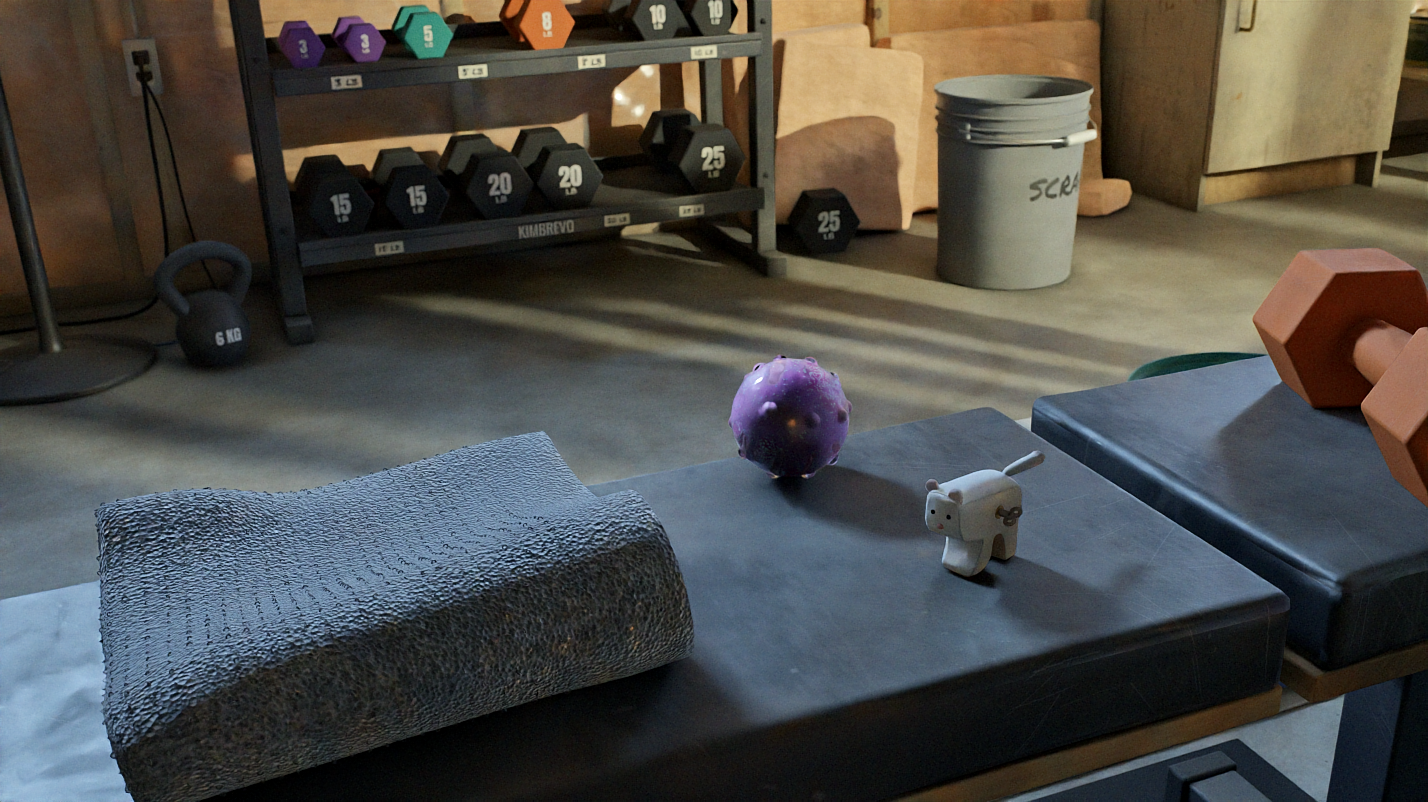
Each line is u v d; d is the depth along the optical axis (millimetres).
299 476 1917
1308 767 1248
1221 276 2659
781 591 680
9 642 660
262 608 574
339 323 2556
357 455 1979
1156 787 1222
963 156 2551
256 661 530
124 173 2676
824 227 2870
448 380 2255
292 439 2042
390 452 1985
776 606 666
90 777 559
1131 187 3327
